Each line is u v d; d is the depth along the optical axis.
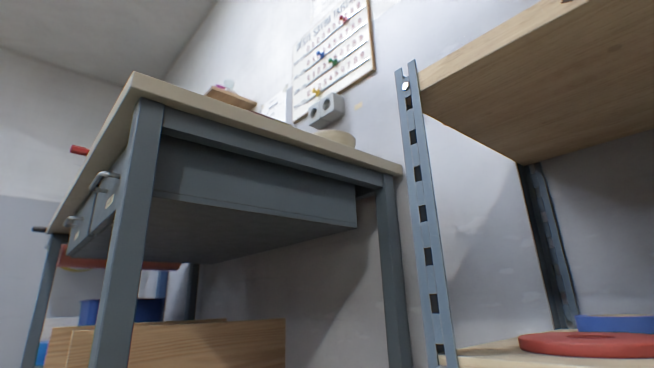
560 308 0.652
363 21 1.258
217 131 0.665
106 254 1.166
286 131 0.745
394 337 0.832
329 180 0.893
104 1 2.690
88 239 0.945
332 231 0.938
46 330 2.347
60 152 3.181
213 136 0.656
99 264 1.704
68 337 1.116
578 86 0.473
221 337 1.009
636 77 0.458
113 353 0.464
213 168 0.692
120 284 0.491
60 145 3.196
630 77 0.458
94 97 3.495
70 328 1.125
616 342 0.323
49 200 3.032
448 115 0.535
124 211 0.519
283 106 1.597
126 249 0.508
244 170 0.737
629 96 0.501
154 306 1.829
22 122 3.060
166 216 0.731
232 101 1.776
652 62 0.430
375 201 0.964
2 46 3.098
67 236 1.541
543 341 0.354
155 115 0.590
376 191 0.968
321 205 0.851
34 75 3.215
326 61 1.386
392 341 0.834
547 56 0.412
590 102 0.513
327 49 1.397
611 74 0.450
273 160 0.752
